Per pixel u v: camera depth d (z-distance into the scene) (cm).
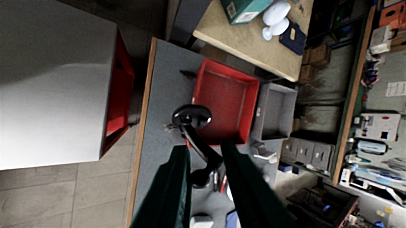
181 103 35.2
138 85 92.2
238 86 45.6
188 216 5.6
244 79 43.0
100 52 30.9
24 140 26.3
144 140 31.3
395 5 107.1
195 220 40.6
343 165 123.5
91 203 86.2
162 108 32.6
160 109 32.4
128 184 97.0
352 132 126.9
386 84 134.7
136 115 94.0
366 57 117.4
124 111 71.7
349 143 125.9
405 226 229.2
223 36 35.2
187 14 25.8
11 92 24.7
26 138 26.5
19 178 68.1
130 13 84.5
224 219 51.1
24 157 26.6
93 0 74.5
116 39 33.2
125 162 94.0
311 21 178.9
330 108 173.5
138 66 90.7
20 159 26.4
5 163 25.4
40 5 25.3
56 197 76.7
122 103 70.8
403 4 103.6
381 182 121.5
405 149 120.2
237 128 47.6
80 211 83.6
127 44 85.7
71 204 80.8
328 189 327.3
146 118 30.9
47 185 74.0
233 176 5.5
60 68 27.7
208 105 39.7
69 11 27.4
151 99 30.9
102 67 31.4
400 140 123.2
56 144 28.9
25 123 26.1
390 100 131.2
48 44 26.4
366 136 129.0
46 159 28.4
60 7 26.7
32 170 70.2
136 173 31.3
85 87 30.3
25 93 25.7
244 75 39.4
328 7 186.7
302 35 55.0
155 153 33.1
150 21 91.2
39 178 72.0
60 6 26.6
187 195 6.6
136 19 86.6
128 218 31.6
